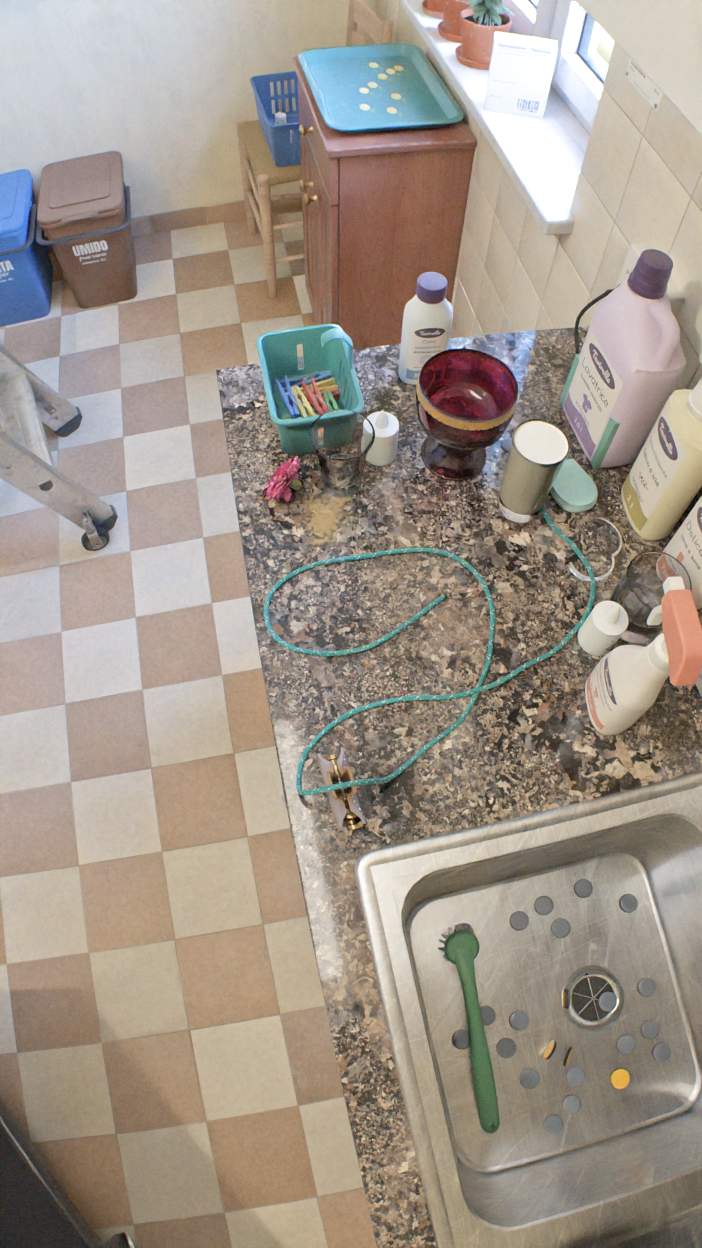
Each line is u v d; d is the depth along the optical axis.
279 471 0.941
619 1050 0.863
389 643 0.898
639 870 0.961
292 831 0.806
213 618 1.900
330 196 1.538
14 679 1.816
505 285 1.510
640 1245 0.637
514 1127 0.828
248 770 1.745
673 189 0.858
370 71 1.566
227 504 2.037
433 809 0.820
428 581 0.932
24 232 2.019
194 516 2.019
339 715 0.860
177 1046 1.492
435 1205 0.650
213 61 1.984
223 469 2.084
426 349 0.996
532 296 1.388
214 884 1.637
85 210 1.994
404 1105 0.694
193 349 2.273
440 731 0.856
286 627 0.902
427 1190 0.657
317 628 0.903
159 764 1.744
